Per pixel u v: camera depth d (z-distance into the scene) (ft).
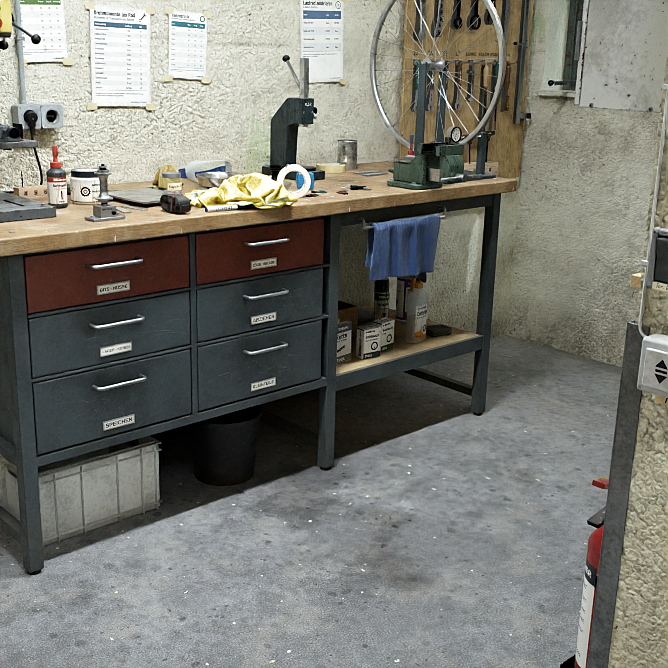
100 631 7.500
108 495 9.070
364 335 10.689
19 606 7.802
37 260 7.608
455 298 14.511
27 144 8.021
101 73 9.804
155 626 7.582
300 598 8.017
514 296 15.357
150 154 10.424
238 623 7.649
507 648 7.418
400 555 8.736
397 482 10.201
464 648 7.404
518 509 9.670
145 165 10.419
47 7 9.273
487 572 8.489
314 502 9.707
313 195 9.640
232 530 9.107
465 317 14.769
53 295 7.770
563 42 14.419
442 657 7.288
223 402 9.227
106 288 8.077
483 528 9.268
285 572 8.406
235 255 8.922
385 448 11.058
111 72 9.876
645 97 4.047
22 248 7.362
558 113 14.174
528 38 14.075
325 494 9.886
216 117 10.883
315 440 10.454
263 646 7.365
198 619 7.688
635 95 4.079
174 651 7.277
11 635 7.421
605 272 14.054
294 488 10.002
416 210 10.464
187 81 10.532
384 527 9.238
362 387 13.019
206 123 10.814
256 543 8.881
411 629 7.629
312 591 8.124
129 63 9.989
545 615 7.865
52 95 9.533
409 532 9.155
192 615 7.740
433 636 7.545
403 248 10.238
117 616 7.701
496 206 11.364
